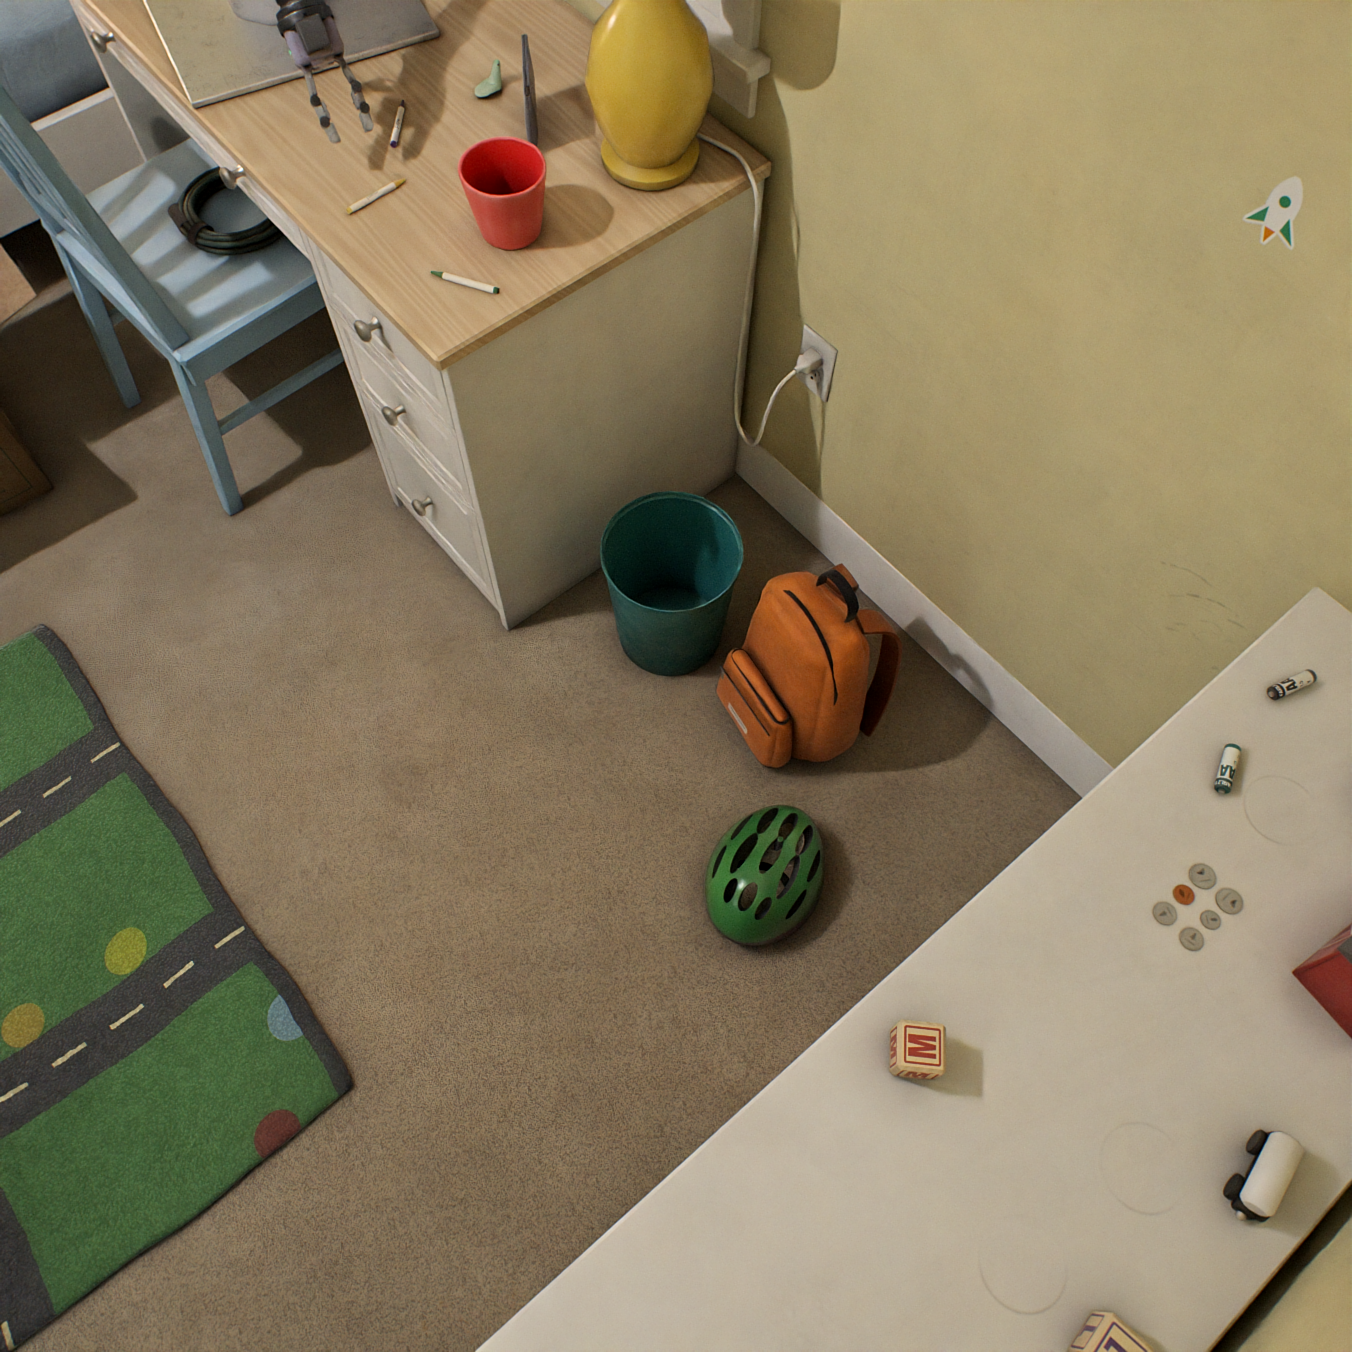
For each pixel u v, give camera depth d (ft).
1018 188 4.127
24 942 5.718
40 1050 5.481
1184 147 3.527
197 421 6.225
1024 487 5.073
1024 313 4.461
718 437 6.592
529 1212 5.193
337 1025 5.564
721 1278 2.916
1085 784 6.020
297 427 7.236
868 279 5.083
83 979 5.636
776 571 6.764
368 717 6.317
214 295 5.970
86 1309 5.009
